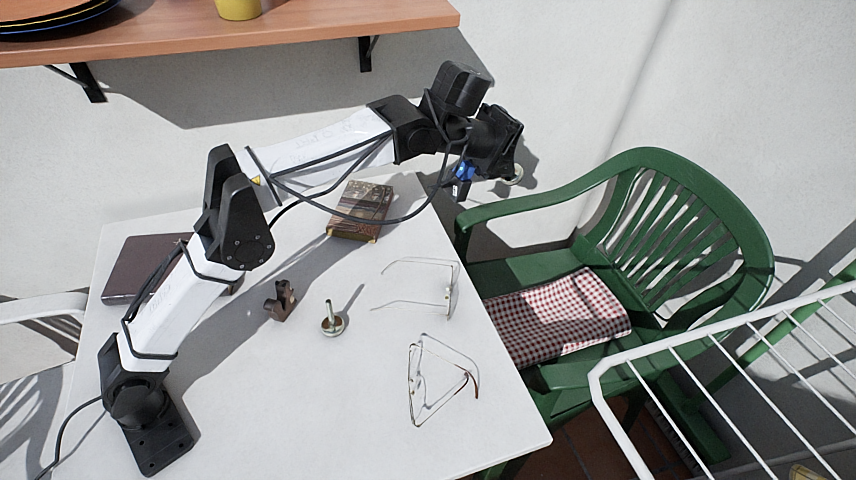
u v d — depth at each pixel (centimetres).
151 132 89.4
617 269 123.3
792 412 100.4
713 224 108.7
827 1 78.7
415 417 70.0
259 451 65.8
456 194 72.4
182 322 58.0
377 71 95.4
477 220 113.2
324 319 79.6
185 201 102.9
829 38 79.5
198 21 61.9
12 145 83.2
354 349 77.6
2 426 97.5
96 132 86.1
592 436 140.5
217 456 65.2
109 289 81.0
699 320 119.0
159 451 64.4
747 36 92.2
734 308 90.1
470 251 152.6
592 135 131.0
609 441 139.6
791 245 92.7
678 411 122.1
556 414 101.6
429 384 73.8
